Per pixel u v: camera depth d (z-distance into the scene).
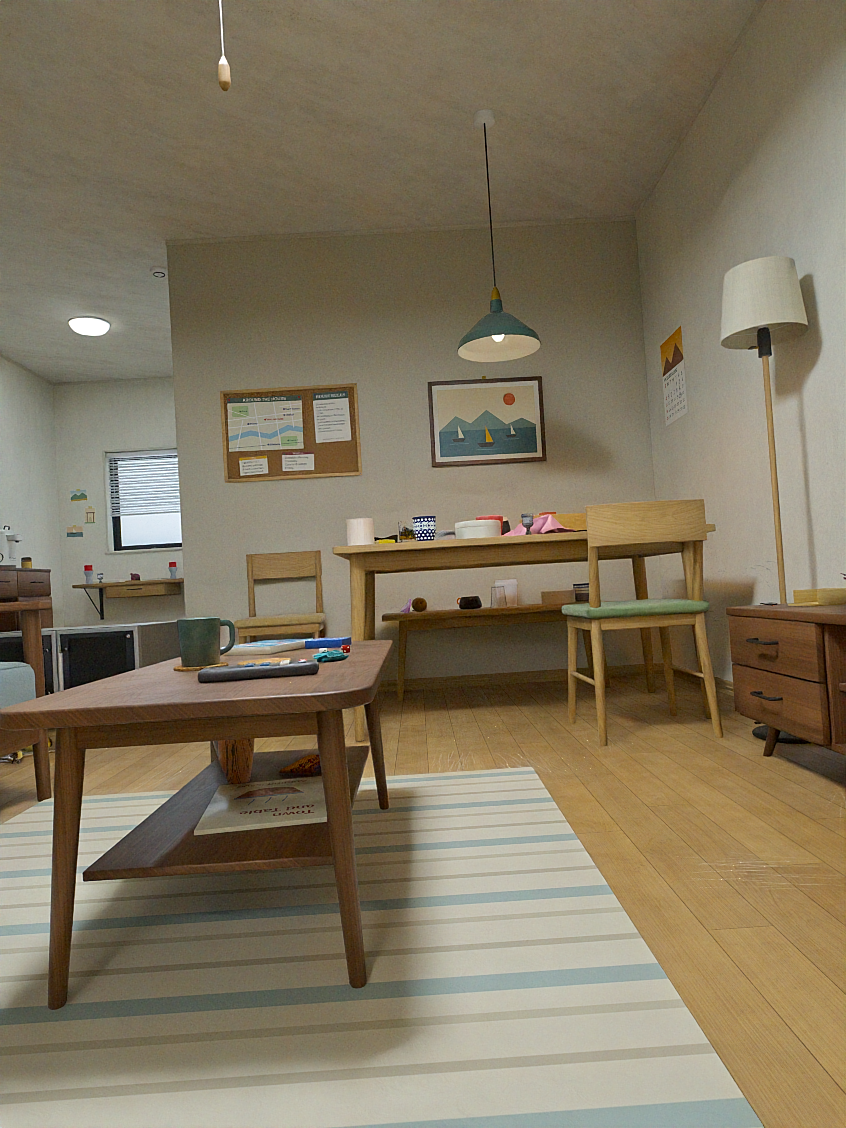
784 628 1.848
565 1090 0.776
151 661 3.358
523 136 3.273
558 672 3.977
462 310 4.029
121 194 3.537
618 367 4.032
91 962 1.121
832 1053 0.817
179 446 3.985
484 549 2.730
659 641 3.992
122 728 1.031
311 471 3.981
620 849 1.465
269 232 3.994
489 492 4.002
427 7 2.512
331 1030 0.908
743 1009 0.909
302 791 1.371
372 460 3.998
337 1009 0.954
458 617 3.741
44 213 3.664
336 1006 0.961
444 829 1.635
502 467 4.007
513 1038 0.870
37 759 2.103
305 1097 0.790
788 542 2.615
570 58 2.800
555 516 3.030
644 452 4.021
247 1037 0.905
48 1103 0.806
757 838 1.479
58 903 1.005
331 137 3.195
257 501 3.983
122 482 6.416
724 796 1.766
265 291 4.016
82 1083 0.836
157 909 1.300
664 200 3.611
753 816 1.612
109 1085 0.830
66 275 4.359
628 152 3.446
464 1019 0.914
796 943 1.059
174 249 4.016
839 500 2.288
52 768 2.541
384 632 3.972
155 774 2.357
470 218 3.975
